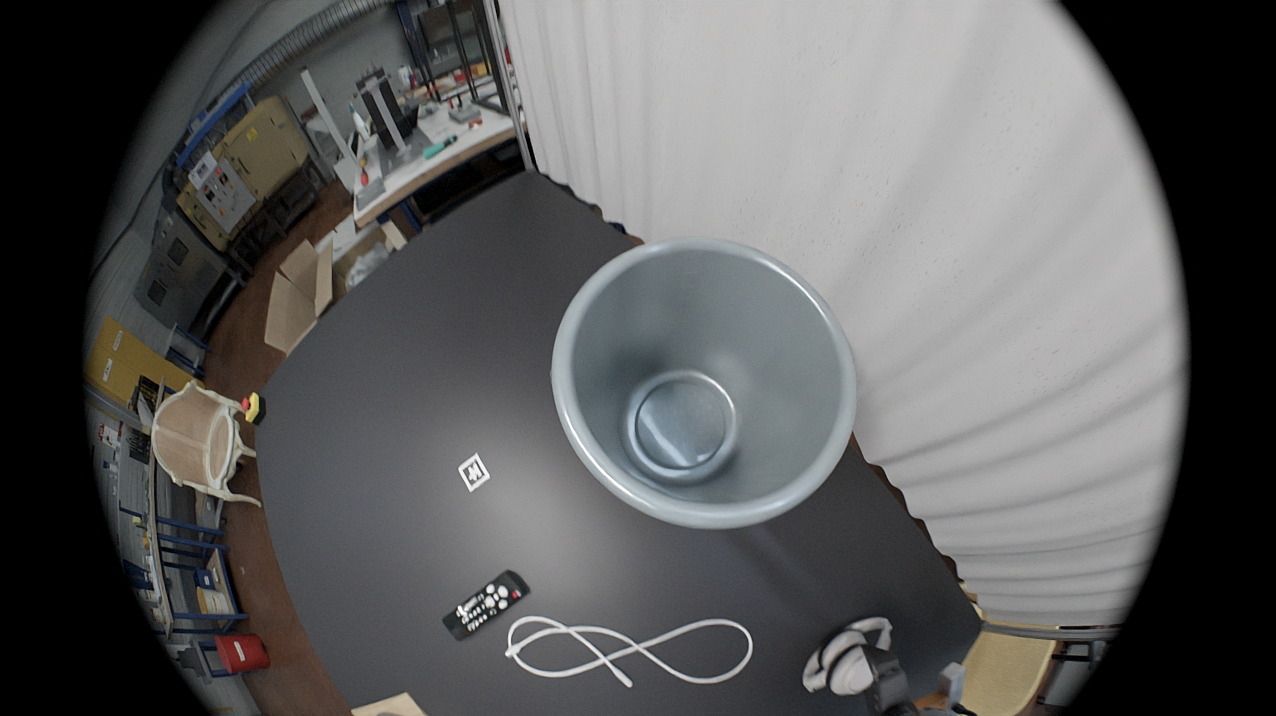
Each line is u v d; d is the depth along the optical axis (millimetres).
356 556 375
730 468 432
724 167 361
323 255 1183
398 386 535
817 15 132
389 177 717
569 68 425
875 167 209
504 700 283
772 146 289
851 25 119
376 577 363
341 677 220
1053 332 109
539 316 598
